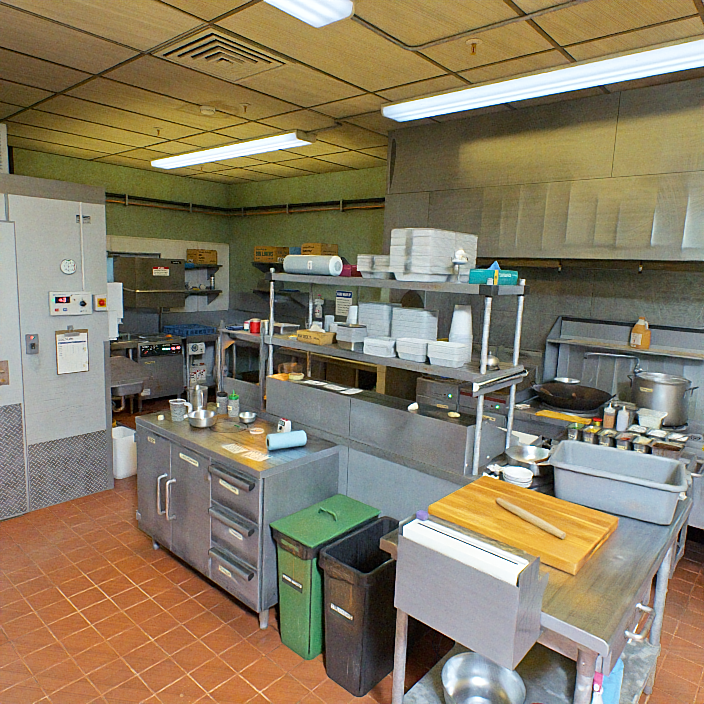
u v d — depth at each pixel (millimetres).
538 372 4522
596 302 4511
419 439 2537
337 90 3412
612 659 1455
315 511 2649
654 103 3110
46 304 3714
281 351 6199
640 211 3201
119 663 2418
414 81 3193
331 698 2268
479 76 3071
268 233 7240
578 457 2393
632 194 3223
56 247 3716
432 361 2519
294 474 2630
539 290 4828
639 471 2273
